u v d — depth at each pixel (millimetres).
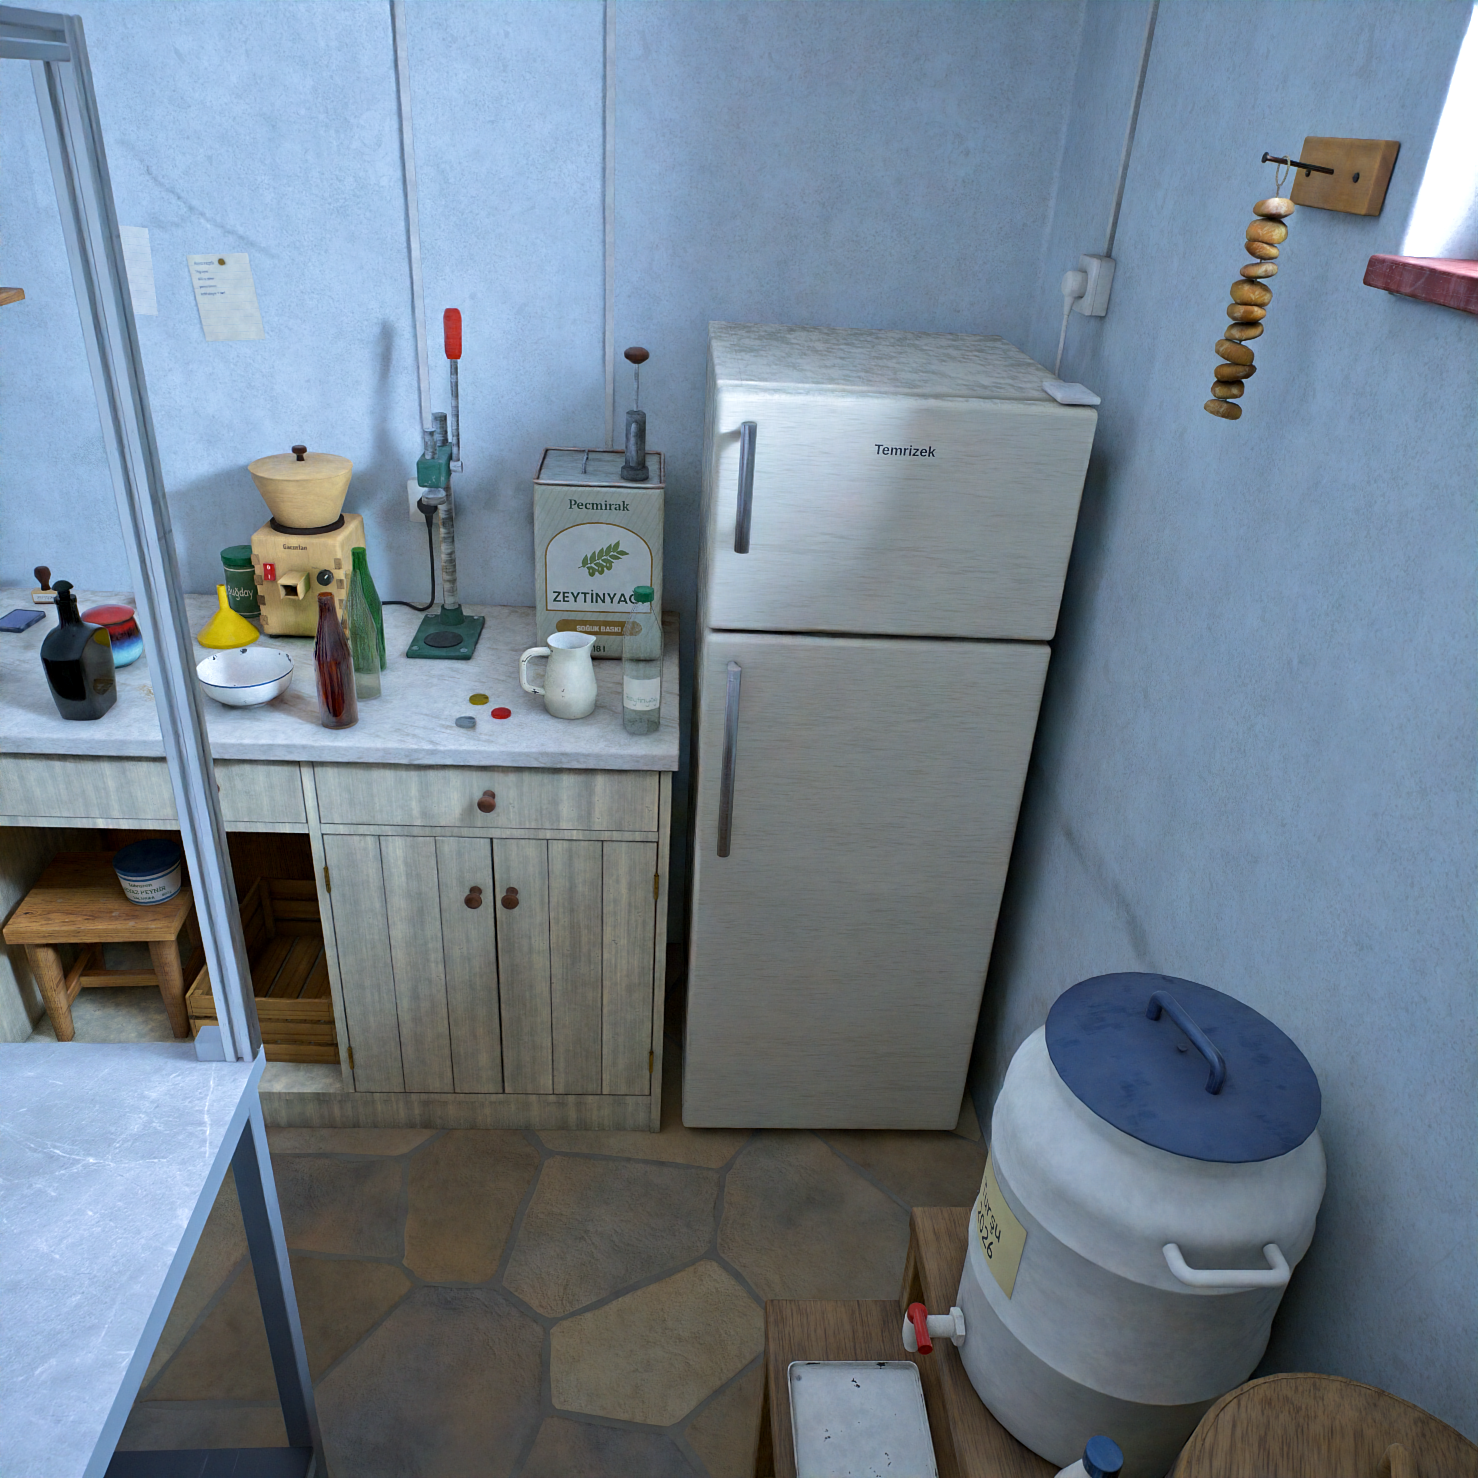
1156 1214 1031
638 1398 1872
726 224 2135
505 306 2186
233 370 2220
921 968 2146
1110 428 1823
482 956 2130
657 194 2107
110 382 926
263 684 1937
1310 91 1277
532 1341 1948
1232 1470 830
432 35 1979
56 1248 1044
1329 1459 836
